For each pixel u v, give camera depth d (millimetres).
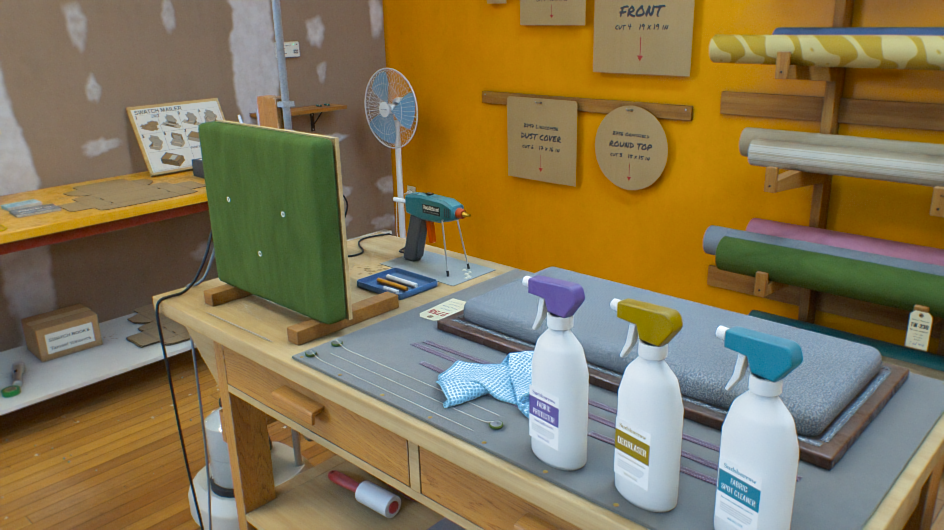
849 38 2372
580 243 3884
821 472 1049
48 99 3251
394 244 2122
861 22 2774
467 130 4220
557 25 3656
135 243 3649
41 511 2468
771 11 2976
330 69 4257
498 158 4117
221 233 1693
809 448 1069
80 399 3180
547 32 3704
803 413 1095
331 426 1435
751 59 2583
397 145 4101
